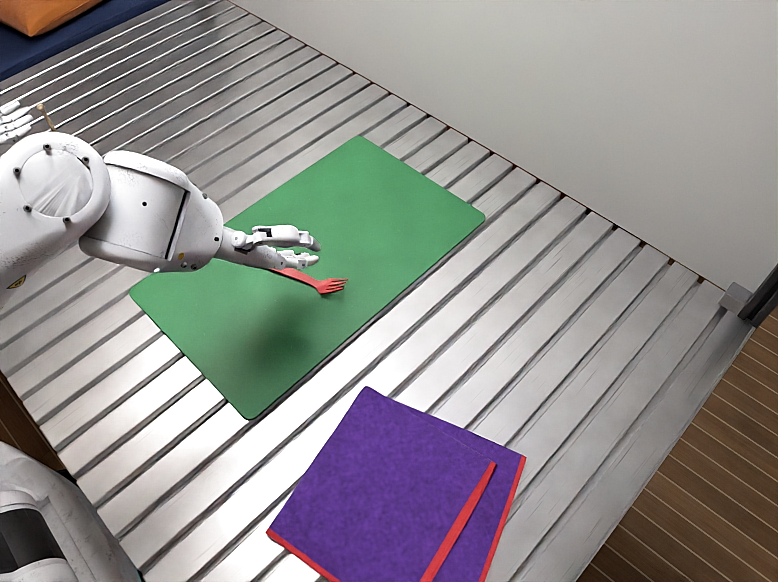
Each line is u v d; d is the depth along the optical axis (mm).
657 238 845
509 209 909
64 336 795
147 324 796
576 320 788
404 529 626
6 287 463
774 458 1421
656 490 1384
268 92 1096
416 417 701
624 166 811
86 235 507
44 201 453
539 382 735
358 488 653
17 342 783
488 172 958
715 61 634
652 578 1270
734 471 1405
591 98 783
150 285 830
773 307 734
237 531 636
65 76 1153
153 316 799
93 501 656
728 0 586
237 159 988
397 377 743
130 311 809
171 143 1016
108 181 481
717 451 1436
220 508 651
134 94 1104
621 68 723
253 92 1105
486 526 630
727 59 623
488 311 799
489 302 814
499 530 627
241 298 814
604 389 728
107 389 739
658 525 1337
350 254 857
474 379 739
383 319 795
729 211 733
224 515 646
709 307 796
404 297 830
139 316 813
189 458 685
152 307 808
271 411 732
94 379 749
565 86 801
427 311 801
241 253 623
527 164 947
